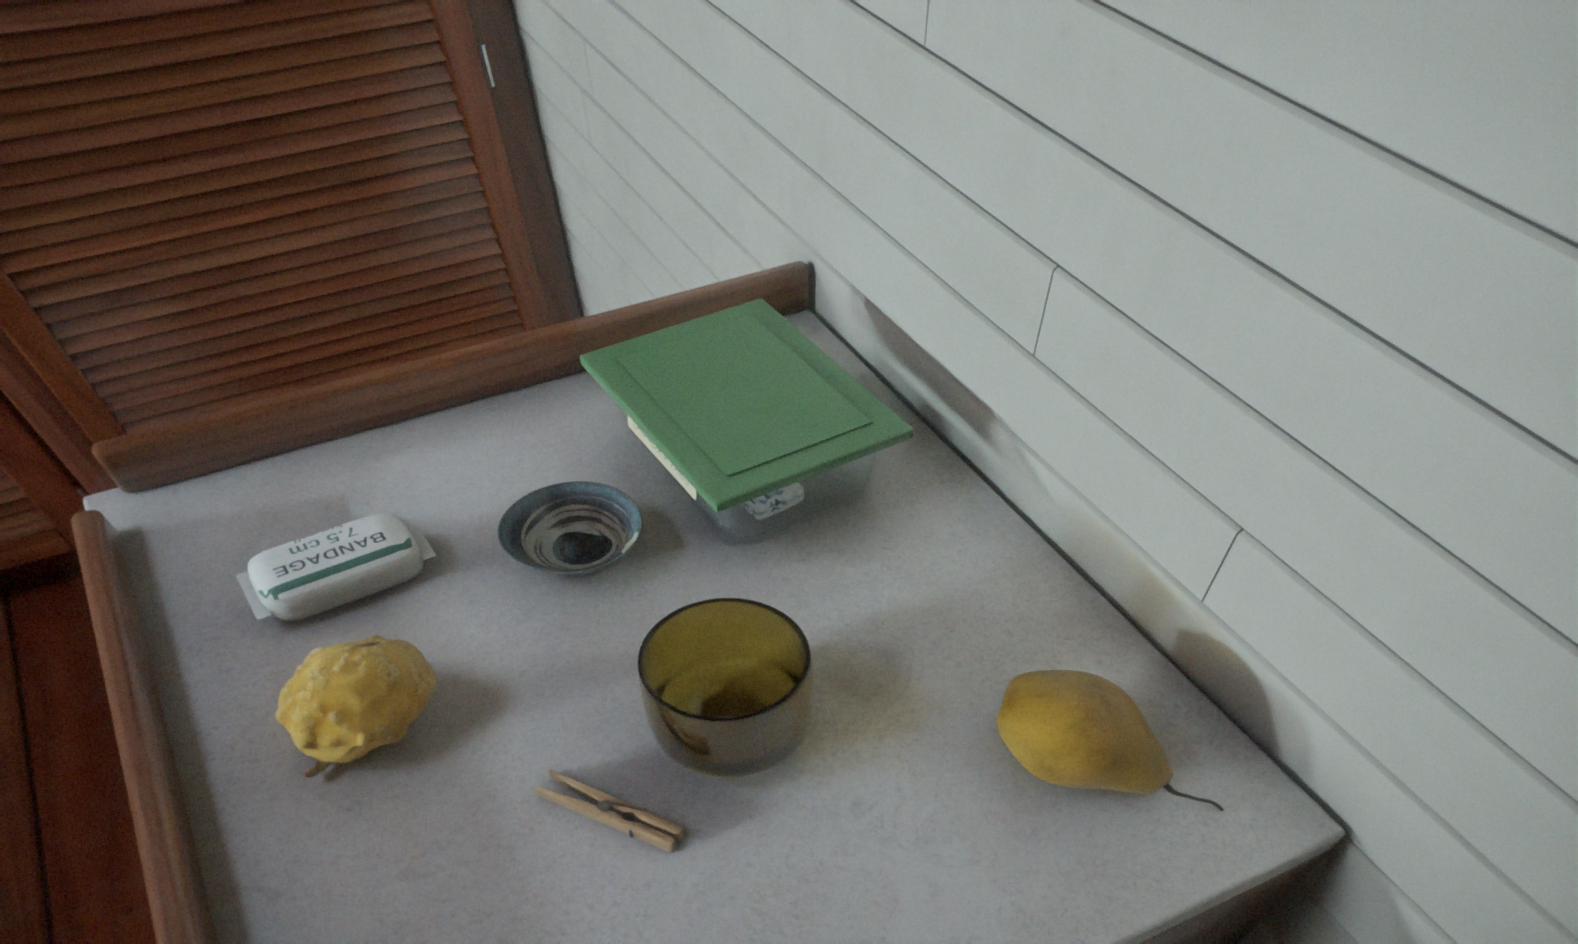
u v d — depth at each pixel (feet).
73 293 4.063
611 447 2.466
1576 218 1.115
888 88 2.093
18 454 4.959
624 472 2.411
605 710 1.991
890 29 2.018
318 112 3.965
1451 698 1.524
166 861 1.704
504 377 2.550
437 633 2.114
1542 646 1.362
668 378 2.271
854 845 1.810
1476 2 1.114
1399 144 1.243
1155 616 2.064
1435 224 1.247
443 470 2.420
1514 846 1.543
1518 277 1.191
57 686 5.327
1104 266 1.764
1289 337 1.496
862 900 1.747
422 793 1.883
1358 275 1.363
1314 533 1.613
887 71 2.072
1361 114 1.268
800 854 1.800
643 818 1.811
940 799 1.865
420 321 4.788
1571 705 1.363
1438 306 1.287
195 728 1.976
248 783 1.900
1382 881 1.823
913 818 1.841
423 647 2.092
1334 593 1.631
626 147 3.583
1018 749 1.802
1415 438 1.390
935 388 2.433
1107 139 1.641
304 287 4.441
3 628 5.570
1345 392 1.454
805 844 1.812
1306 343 1.476
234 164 3.951
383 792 1.885
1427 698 1.562
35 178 3.726
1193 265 1.594
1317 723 1.794
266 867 1.796
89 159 3.764
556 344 2.542
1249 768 1.902
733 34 2.567
